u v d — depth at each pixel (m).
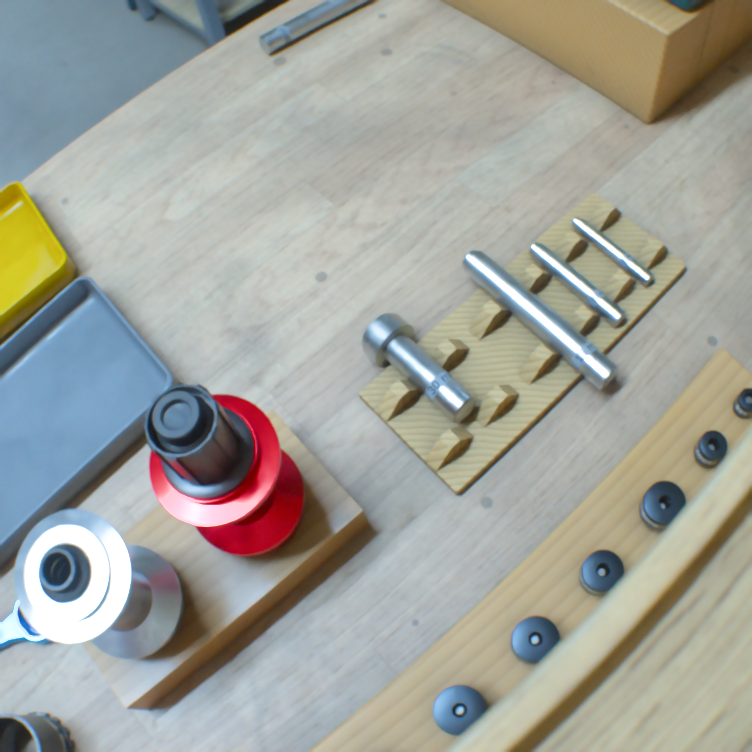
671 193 0.519
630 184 0.526
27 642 0.414
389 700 0.360
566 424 0.446
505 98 0.578
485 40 0.616
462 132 0.564
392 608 0.407
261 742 0.377
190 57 2.028
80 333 0.512
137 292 0.526
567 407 0.451
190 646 0.376
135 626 0.355
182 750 0.377
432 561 0.417
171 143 0.595
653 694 0.143
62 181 0.593
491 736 0.130
